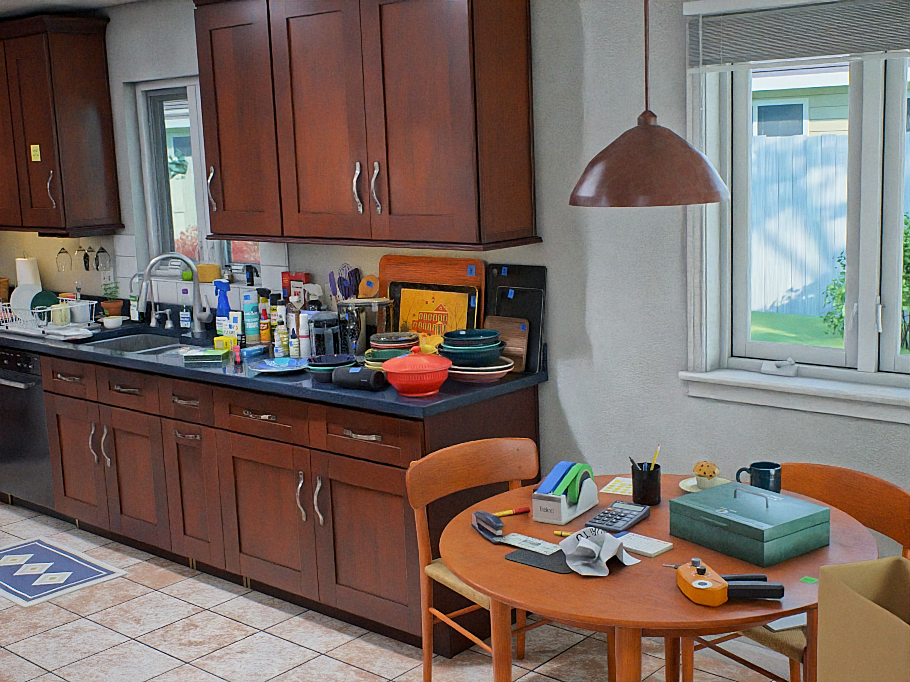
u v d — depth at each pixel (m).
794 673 3.491
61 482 5.333
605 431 4.039
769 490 3.113
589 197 2.664
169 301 5.626
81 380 5.094
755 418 3.649
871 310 3.437
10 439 5.610
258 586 4.616
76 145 5.589
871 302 3.434
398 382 3.797
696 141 3.626
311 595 4.246
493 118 3.882
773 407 3.602
